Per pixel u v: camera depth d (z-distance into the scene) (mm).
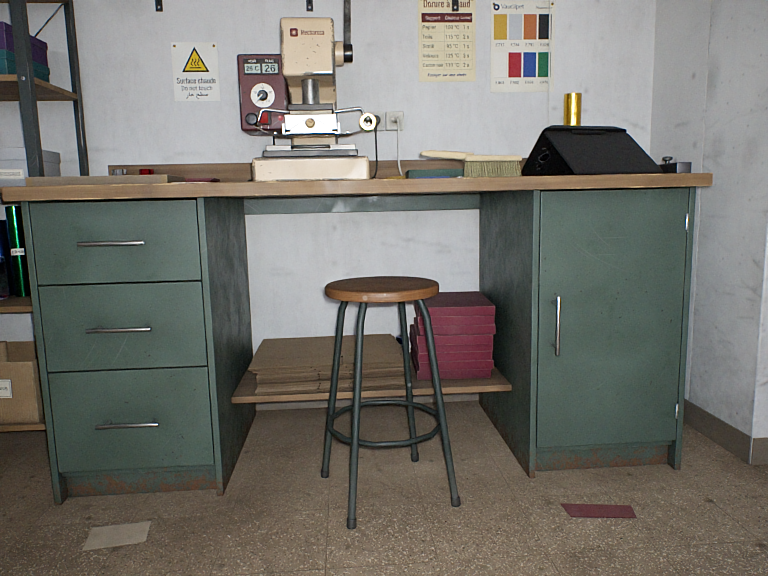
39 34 1999
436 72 2112
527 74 2137
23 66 1670
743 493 1550
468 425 2053
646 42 2153
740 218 1720
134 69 2038
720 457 1763
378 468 1741
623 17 2134
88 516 1508
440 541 1364
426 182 1474
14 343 2093
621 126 2192
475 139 2159
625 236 1573
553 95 2156
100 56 2024
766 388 1680
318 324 2217
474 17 2094
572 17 2121
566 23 2122
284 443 1935
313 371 1783
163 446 1565
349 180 1459
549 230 1556
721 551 1303
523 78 2138
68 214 1460
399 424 2076
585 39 2135
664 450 1718
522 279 1659
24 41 1661
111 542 1385
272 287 2184
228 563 1299
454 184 1480
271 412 2222
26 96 1682
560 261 1570
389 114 2089
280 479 1686
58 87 1859
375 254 2194
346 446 1901
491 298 2018
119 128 2063
